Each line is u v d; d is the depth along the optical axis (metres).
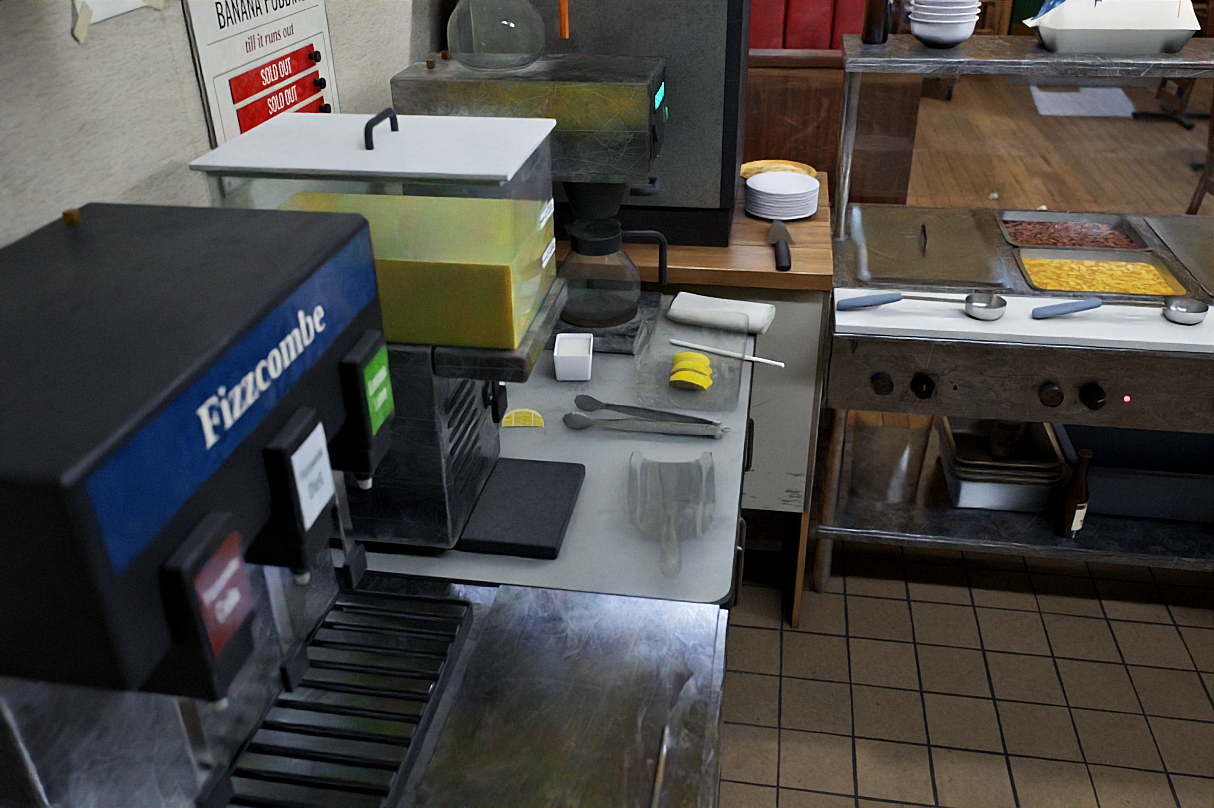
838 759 2.146
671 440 1.548
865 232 2.426
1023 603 2.566
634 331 1.814
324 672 1.088
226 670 0.729
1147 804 2.034
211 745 0.948
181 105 1.223
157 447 0.652
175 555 0.670
